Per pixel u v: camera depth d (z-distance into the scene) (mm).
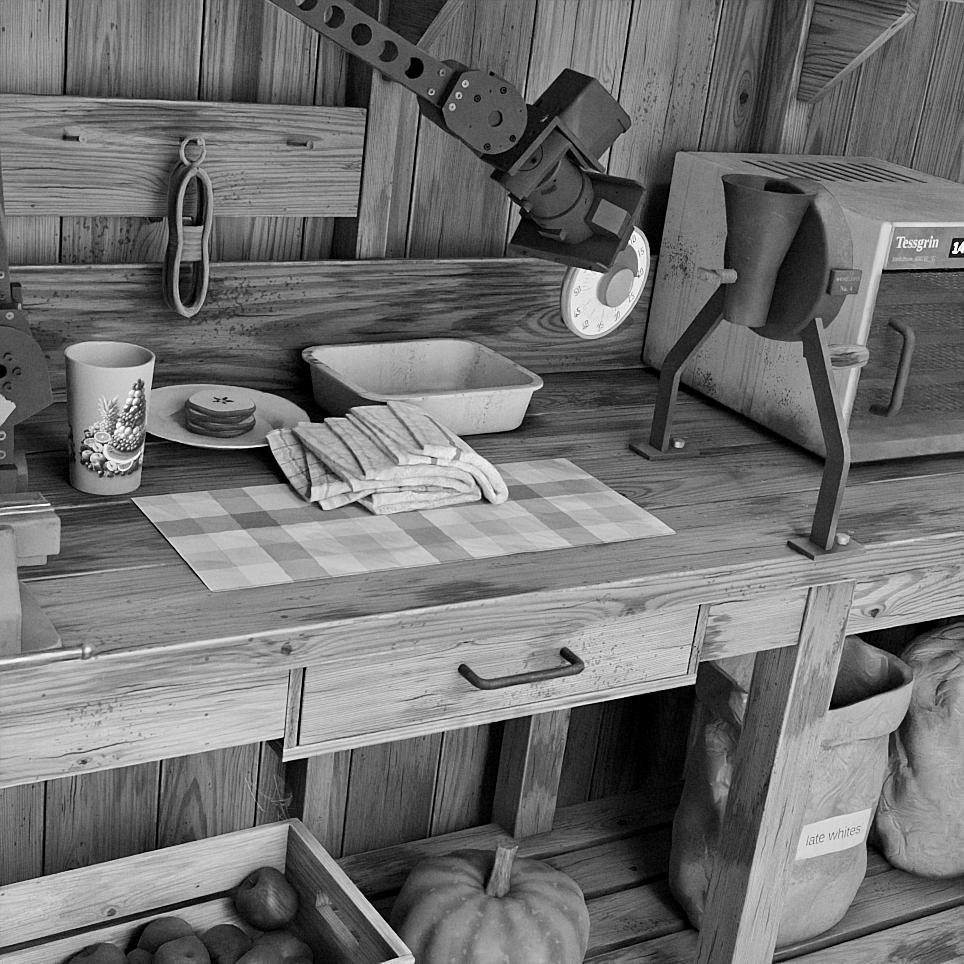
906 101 2233
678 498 1642
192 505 1465
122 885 1756
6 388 1260
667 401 1736
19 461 1322
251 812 2105
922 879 2215
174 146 1635
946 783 2145
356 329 1826
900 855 2206
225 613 1274
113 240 1719
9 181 1563
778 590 1541
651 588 1452
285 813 2119
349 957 1752
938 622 2589
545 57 1910
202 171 1610
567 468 1682
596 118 1391
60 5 1601
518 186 1391
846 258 1510
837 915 2057
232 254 1796
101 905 1750
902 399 1889
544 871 1885
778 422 1837
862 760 1957
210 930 1777
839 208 1518
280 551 1394
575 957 1805
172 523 1421
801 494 1700
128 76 1662
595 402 1911
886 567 1612
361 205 1786
